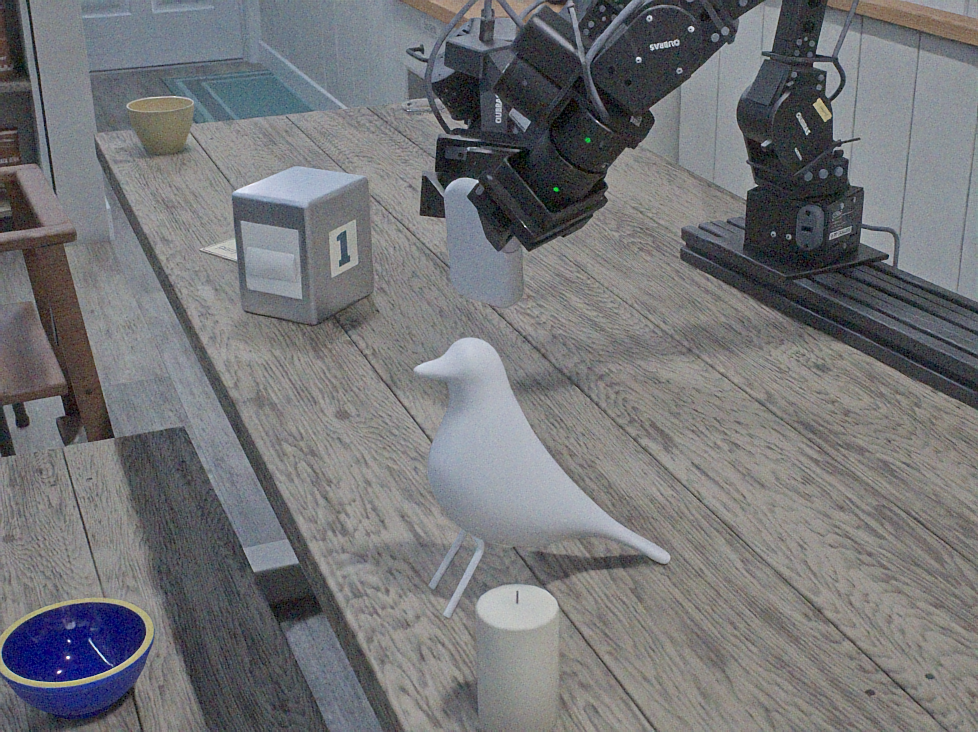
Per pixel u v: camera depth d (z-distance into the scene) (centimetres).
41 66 391.4
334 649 226.0
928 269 208.9
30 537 169.5
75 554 165.7
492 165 128.7
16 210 222.9
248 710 138.4
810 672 93.3
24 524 172.3
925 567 104.9
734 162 256.7
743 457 121.4
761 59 243.2
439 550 108.1
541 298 156.9
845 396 132.2
